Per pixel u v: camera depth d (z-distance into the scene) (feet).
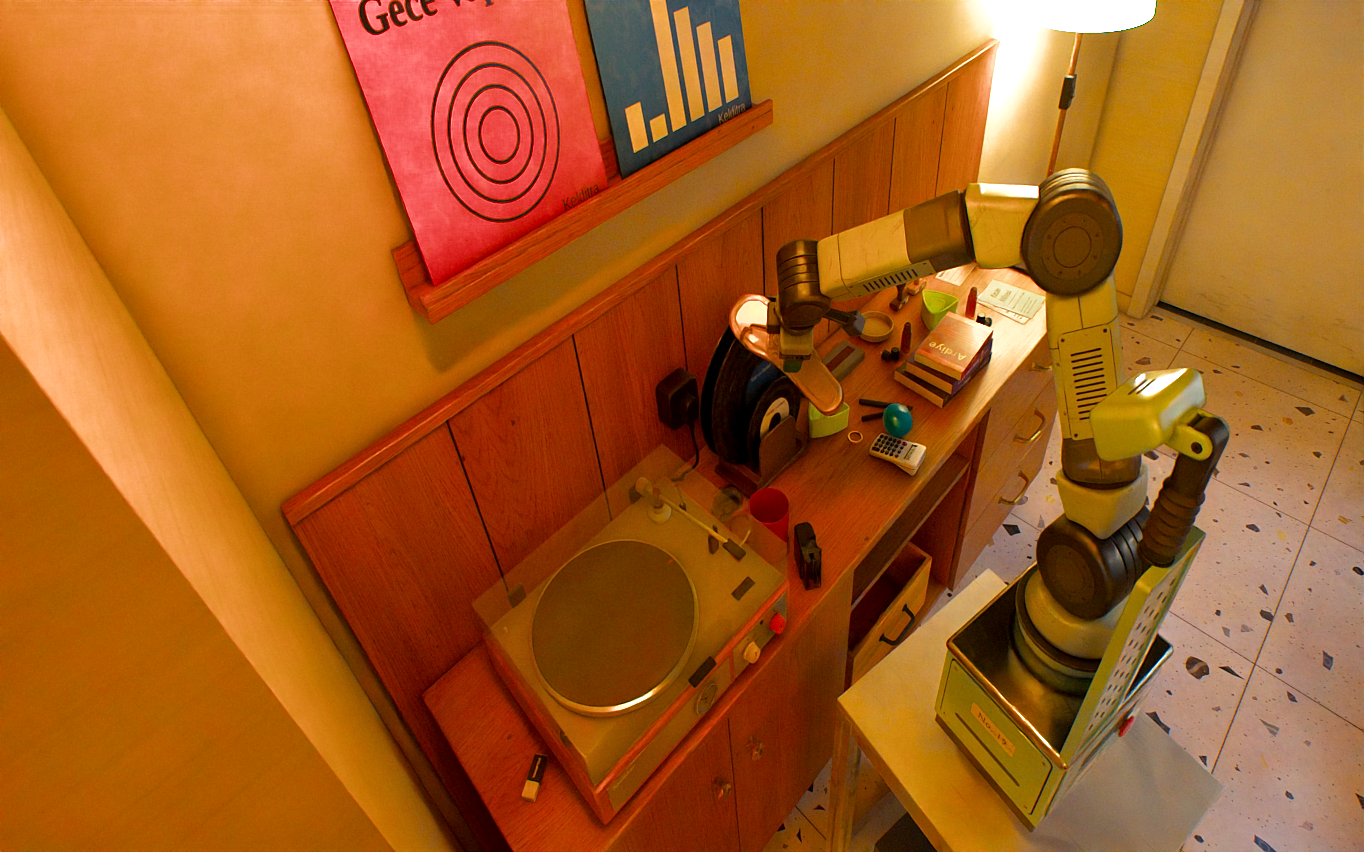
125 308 2.345
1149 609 2.360
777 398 4.623
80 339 1.188
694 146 3.743
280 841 1.256
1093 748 3.035
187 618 0.992
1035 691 3.063
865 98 5.126
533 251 3.258
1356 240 8.020
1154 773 3.541
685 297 4.400
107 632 0.923
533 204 3.271
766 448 4.651
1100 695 2.523
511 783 3.594
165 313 2.514
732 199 4.486
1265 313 9.041
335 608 3.479
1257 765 5.709
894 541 5.221
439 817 4.026
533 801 3.508
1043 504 7.789
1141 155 8.919
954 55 5.817
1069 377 2.577
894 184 5.736
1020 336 5.582
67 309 1.225
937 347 5.223
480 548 3.935
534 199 3.268
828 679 4.893
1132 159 9.020
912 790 3.627
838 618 4.580
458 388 3.500
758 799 4.768
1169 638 6.548
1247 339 9.266
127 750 0.999
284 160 2.608
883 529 4.464
